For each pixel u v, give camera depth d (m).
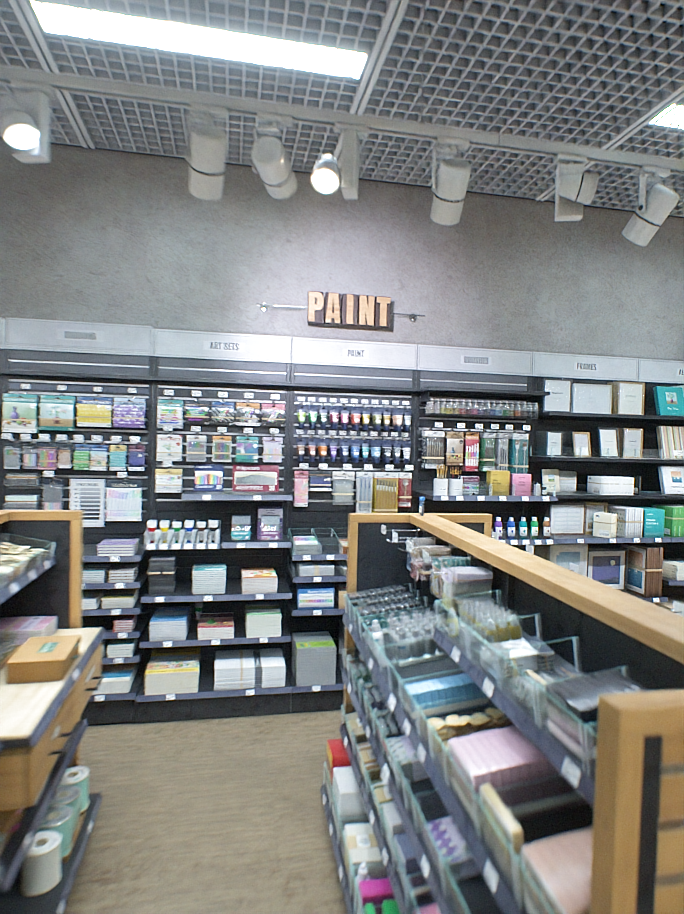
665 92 2.996
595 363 4.373
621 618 1.145
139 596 3.657
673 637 1.012
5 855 1.640
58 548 2.390
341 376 4.007
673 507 4.122
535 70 2.824
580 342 4.432
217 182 1.953
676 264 4.578
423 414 4.127
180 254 3.835
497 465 4.169
